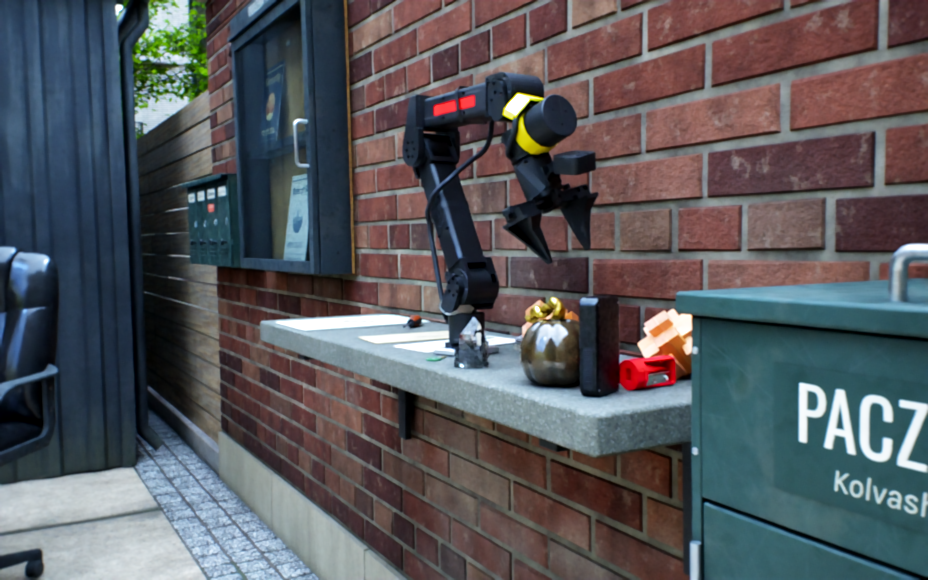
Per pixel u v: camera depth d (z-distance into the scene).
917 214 0.921
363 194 2.276
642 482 1.328
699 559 0.735
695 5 1.186
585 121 1.416
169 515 3.341
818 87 1.020
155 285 5.237
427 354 1.372
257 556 2.888
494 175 1.679
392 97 2.077
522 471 1.632
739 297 0.672
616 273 1.356
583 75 1.416
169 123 4.588
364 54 2.208
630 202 1.323
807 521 0.641
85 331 3.951
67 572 2.795
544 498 1.571
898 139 0.936
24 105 3.784
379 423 2.243
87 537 3.123
